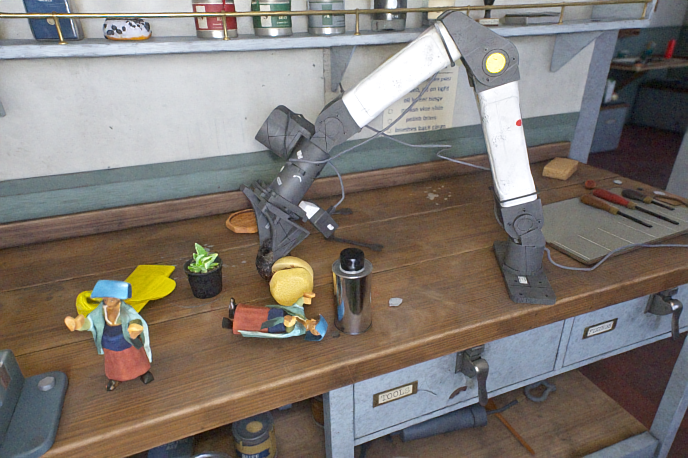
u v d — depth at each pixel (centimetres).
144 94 93.5
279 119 72.5
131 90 92.4
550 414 134.6
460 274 82.0
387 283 79.8
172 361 63.2
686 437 153.6
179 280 82.0
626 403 166.1
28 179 91.9
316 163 74.5
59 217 95.5
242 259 88.4
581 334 88.6
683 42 501.2
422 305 73.8
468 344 70.3
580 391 142.4
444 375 78.4
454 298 75.4
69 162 93.6
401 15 94.0
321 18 89.0
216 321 71.0
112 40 79.9
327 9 88.2
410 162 123.9
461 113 123.5
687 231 94.8
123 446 54.2
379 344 65.5
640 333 96.3
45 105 88.2
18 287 80.9
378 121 115.3
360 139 115.1
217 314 72.6
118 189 99.1
